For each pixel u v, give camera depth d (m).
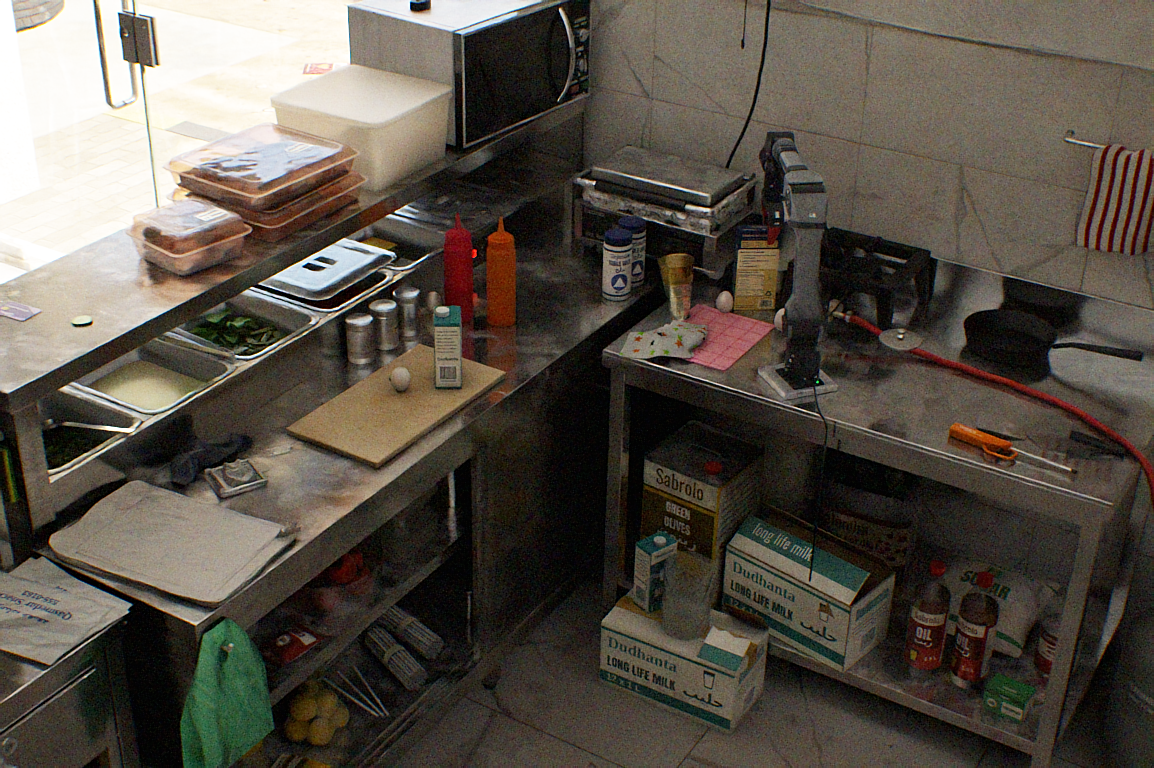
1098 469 3.267
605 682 3.937
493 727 3.802
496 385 3.548
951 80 3.725
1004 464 3.278
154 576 2.873
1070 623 3.336
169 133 7.367
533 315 3.861
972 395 3.535
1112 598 3.979
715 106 4.097
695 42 4.052
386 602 3.437
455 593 3.905
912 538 4.048
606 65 4.225
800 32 3.883
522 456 3.680
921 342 3.489
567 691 3.923
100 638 2.746
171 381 3.429
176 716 2.930
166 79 8.061
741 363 3.650
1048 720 3.467
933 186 3.860
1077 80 3.565
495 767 3.681
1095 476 3.243
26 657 2.670
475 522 3.582
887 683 3.738
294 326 3.618
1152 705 3.461
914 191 3.892
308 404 3.458
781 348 3.719
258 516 3.070
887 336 3.505
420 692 3.680
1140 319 3.689
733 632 3.825
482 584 3.705
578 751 3.734
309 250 3.417
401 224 4.076
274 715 3.601
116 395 3.371
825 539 3.915
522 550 3.812
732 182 4.001
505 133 3.997
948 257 3.915
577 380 3.819
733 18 3.966
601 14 4.169
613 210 4.057
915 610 3.683
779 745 3.764
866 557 3.829
